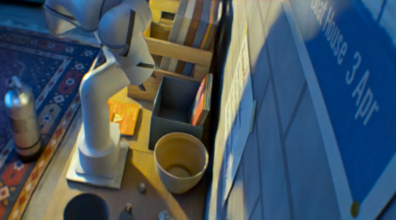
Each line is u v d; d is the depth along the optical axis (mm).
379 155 148
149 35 1427
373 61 166
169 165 1000
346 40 205
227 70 975
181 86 1149
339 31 219
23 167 1733
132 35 653
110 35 631
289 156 299
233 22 1027
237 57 793
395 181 130
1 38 2628
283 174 307
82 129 937
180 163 1010
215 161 890
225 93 927
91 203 675
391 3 151
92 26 677
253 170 434
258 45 544
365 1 182
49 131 1975
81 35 2880
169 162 1000
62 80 2362
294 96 313
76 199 649
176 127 985
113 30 625
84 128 860
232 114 707
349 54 199
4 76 2265
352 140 179
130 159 1007
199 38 1073
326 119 222
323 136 222
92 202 673
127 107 1163
